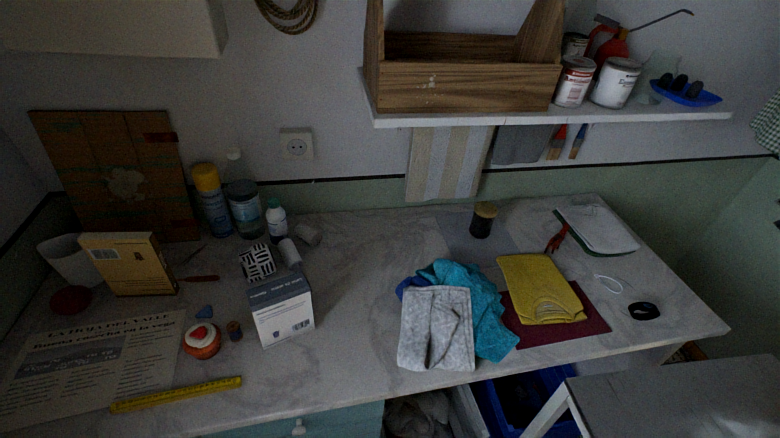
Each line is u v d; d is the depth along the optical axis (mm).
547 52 795
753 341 1673
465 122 779
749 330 1683
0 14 621
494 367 859
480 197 1333
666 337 966
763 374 912
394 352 865
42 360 778
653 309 965
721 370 907
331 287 990
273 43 859
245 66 878
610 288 1078
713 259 1803
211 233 1098
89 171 912
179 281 959
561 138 1202
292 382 791
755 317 1656
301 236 1083
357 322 916
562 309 991
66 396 731
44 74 806
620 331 967
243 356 824
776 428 817
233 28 822
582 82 821
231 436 805
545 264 1098
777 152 1158
